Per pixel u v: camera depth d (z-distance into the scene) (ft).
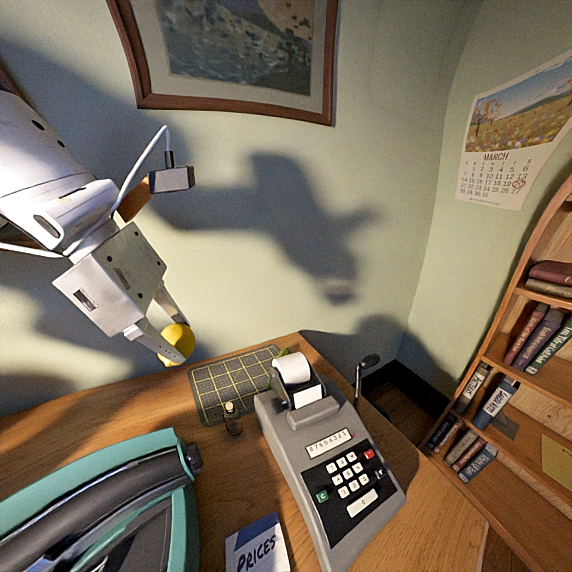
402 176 2.826
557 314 1.930
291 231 2.317
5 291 1.273
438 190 3.340
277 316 2.651
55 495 0.829
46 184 0.520
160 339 0.845
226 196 1.868
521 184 2.286
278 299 2.564
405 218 3.176
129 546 0.812
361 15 1.722
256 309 2.468
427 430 3.730
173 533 0.776
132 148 1.357
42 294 1.371
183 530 0.783
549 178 2.115
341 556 0.807
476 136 2.567
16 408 1.563
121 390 1.761
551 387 1.844
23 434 1.365
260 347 2.477
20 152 0.497
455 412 2.663
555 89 2.043
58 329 1.503
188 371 2.085
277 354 2.385
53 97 1.084
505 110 2.286
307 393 1.353
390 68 2.082
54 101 1.089
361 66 1.916
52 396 1.651
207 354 2.369
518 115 2.215
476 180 2.729
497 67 2.311
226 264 2.107
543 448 2.221
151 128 1.365
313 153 2.093
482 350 2.279
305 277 2.637
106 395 1.681
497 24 2.308
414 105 2.463
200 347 2.294
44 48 1.038
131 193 0.662
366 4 1.711
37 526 0.751
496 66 2.316
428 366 4.116
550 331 1.788
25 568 0.720
